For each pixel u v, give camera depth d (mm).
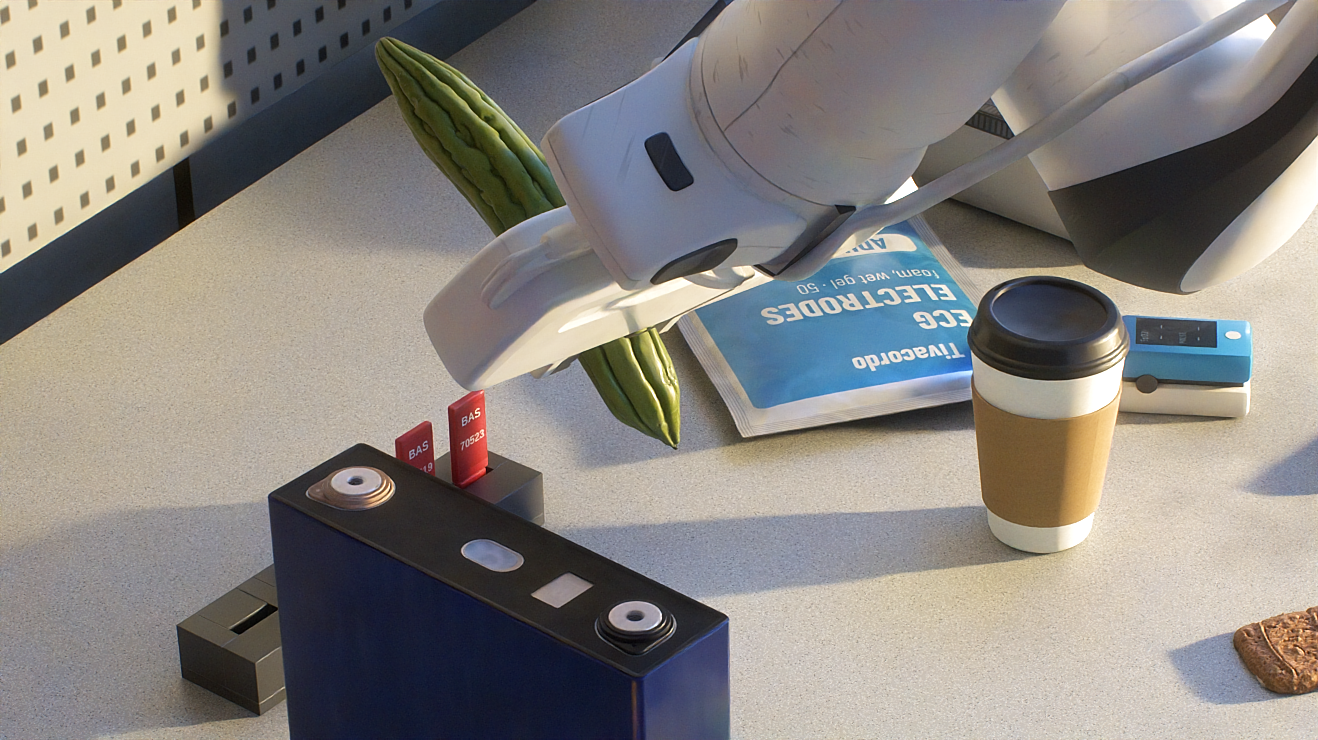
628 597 1152
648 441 1553
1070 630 1421
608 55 1894
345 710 1231
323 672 1230
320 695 1238
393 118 1833
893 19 1121
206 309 1662
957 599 1442
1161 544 1474
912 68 1132
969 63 1132
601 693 1126
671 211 1198
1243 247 1190
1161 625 1423
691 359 1614
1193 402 1557
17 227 1695
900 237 1670
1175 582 1450
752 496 1512
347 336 1638
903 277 1631
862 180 1198
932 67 1131
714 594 1449
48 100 1689
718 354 1590
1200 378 1550
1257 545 1472
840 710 1378
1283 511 1494
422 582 1167
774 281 1628
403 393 1592
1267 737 1357
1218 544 1473
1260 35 1187
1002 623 1427
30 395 1597
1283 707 1374
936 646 1414
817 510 1502
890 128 1160
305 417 1576
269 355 1624
